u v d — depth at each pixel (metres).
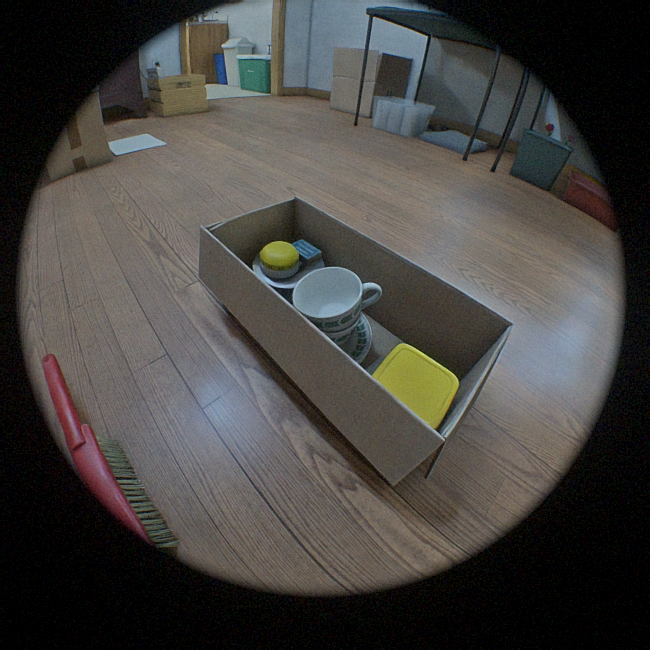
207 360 0.389
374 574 0.222
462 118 1.929
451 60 1.760
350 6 2.022
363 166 1.095
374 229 0.714
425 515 0.267
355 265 0.443
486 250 0.693
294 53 2.504
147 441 0.297
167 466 0.281
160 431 0.308
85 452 0.224
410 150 1.386
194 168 0.942
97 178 0.850
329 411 0.279
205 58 3.322
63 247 0.553
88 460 0.219
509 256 0.684
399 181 1.005
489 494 0.282
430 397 0.248
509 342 0.463
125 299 0.459
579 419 0.353
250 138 1.290
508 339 0.468
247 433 0.321
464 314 0.334
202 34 3.066
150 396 0.339
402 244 0.671
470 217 0.835
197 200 0.755
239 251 0.460
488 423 0.351
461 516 0.265
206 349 0.403
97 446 0.237
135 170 0.909
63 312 0.420
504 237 0.762
